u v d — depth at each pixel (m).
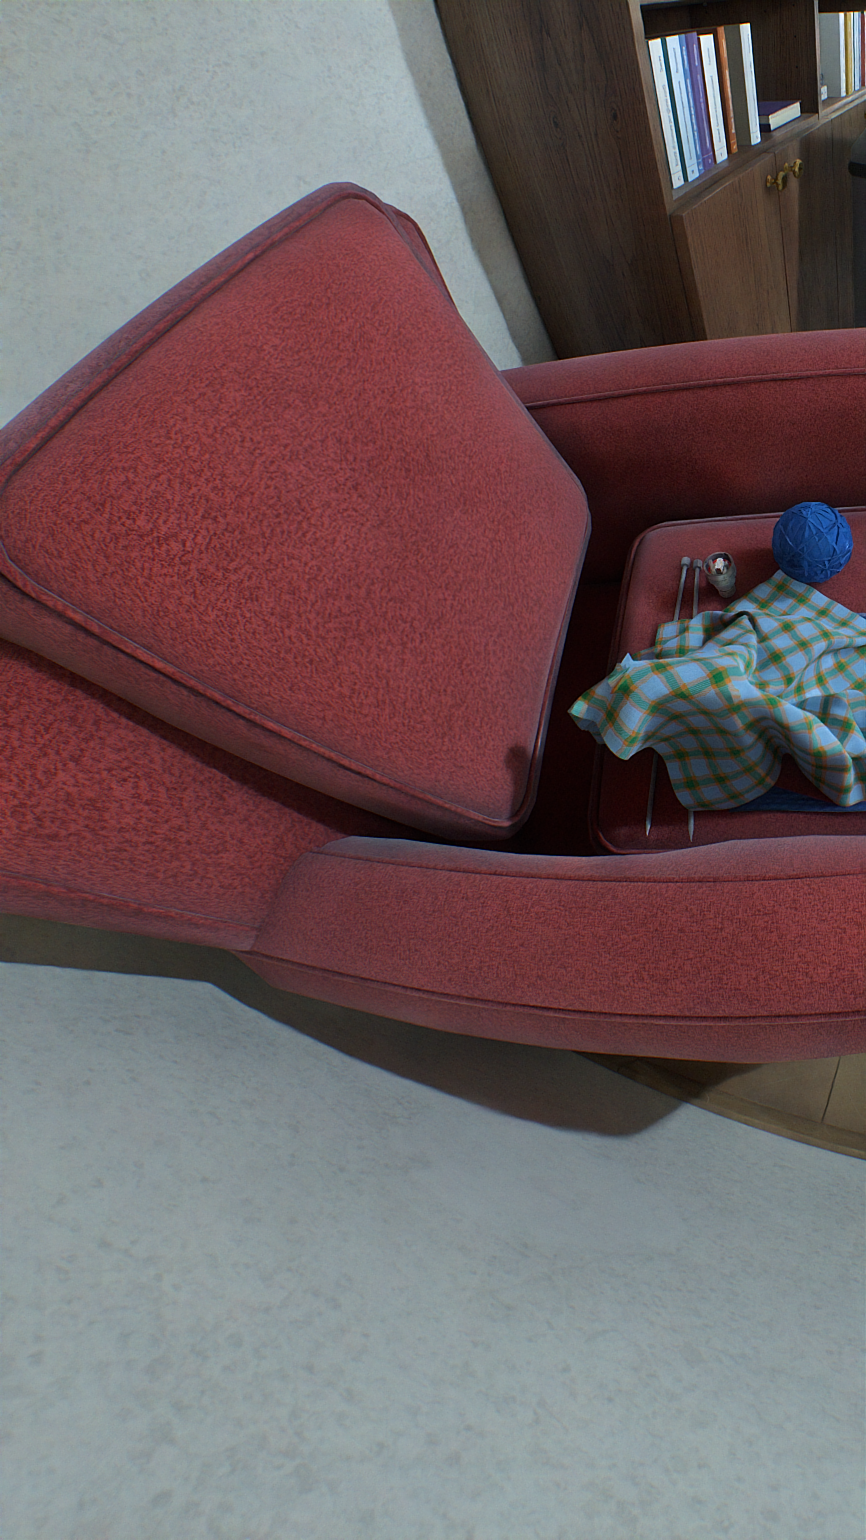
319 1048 0.280
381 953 0.239
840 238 1.307
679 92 0.628
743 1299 0.211
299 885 0.253
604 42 0.492
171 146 0.273
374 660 0.291
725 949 0.261
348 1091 0.253
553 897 0.275
